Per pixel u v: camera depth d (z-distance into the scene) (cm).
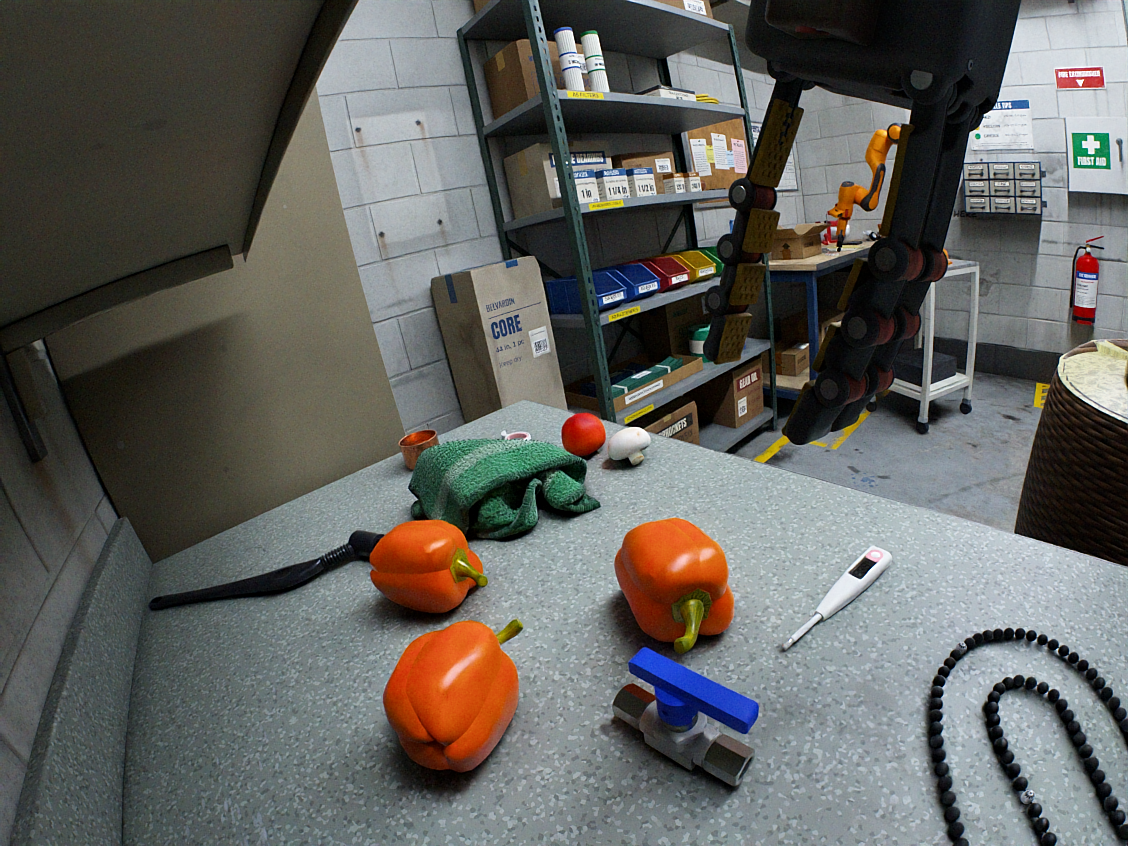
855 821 17.3
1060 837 11.7
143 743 27.4
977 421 209.2
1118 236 160.8
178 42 8.9
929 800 16.7
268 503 67.3
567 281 173.0
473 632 26.6
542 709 28.7
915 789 17.5
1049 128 169.9
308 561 47.0
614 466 57.8
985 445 188.2
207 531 62.1
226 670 35.2
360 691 32.1
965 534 32.7
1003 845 12.9
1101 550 33.6
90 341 48.0
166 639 39.7
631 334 237.6
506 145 177.5
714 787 21.5
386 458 77.9
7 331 31.0
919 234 13.0
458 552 38.8
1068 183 171.5
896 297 14.2
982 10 8.3
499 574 42.9
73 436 47.2
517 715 28.6
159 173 17.7
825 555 35.8
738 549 39.3
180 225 28.8
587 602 37.4
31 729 19.0
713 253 218.5
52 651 26.1
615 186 163.6
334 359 69.7
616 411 183.8
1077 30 129.9
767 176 18.9
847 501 41.4
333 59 131.3
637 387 197.8
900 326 15.8
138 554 50.9
